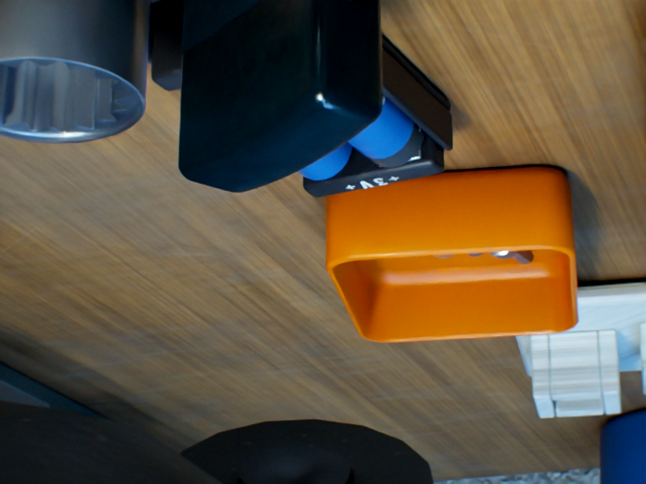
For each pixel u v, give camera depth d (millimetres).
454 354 532
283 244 434
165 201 405
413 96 330
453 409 600
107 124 264
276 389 573
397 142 331
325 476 81
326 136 229
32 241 431
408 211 381
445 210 380
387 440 85
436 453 669
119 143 371
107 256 443
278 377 558
